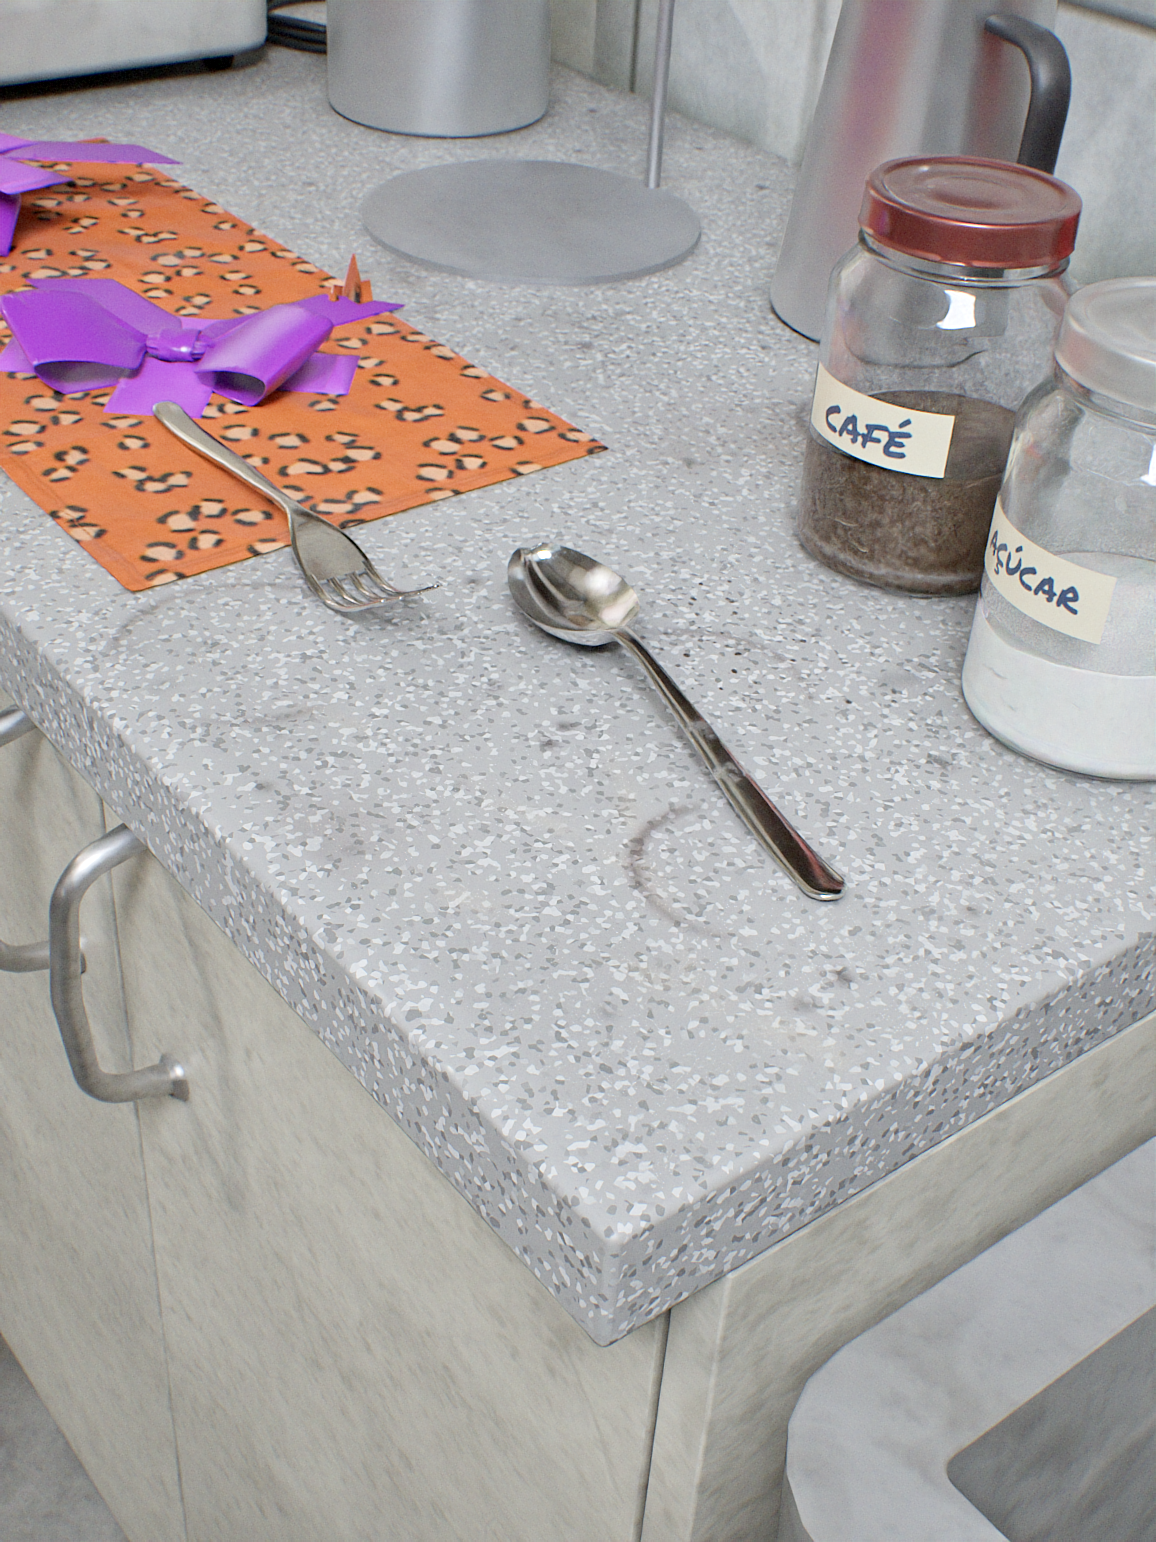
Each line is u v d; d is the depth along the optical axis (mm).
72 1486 1334
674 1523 525
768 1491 541
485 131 1036
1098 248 898
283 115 1051
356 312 822
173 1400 938
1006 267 583
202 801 532
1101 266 900
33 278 832
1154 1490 517
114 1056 822
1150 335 514
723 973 485
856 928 503
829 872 518
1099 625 533
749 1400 500
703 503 698
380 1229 632
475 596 634
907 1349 429
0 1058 997
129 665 587
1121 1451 482
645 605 635
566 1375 550
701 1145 436
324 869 511
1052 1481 458
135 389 745
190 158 983
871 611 641
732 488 710
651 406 765
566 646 611
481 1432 619
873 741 576
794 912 507
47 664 593
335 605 616
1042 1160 544
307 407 743
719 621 629
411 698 581
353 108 1040
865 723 584
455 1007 469
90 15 1029
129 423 721
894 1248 509
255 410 738
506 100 1034
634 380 785
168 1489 1011
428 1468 672
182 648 597
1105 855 536
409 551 656
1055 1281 447
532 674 596
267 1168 706
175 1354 905
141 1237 885
